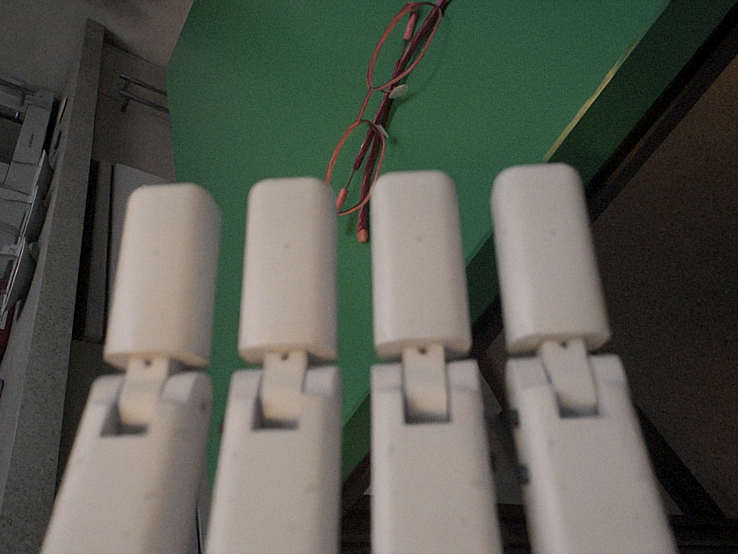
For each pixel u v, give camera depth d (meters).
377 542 0.070
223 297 0.474
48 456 0.549
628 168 0.258
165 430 0.079
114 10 1.480
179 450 0.078
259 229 0.092
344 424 0.294
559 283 0.086
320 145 0.397
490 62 0.270
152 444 0.077
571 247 0.088
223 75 0.649
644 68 0.215
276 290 0.088
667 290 1.046
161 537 0.072
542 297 0.085
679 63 0.219
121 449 0.077
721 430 0.918
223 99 0.624
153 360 0.087
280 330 0.085
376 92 0.352
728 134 1.028
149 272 0.090
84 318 0.756
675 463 0.754
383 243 0.090
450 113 0.286
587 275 0.086
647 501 0.070
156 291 0.088
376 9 0.381
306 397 0.080
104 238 0.886
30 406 0.578
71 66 1.495
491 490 0.073
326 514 0.072
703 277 1.001
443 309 0.085
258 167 0.484
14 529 0.486
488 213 0.246
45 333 0.655
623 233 1.148
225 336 0.449
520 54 0.255
